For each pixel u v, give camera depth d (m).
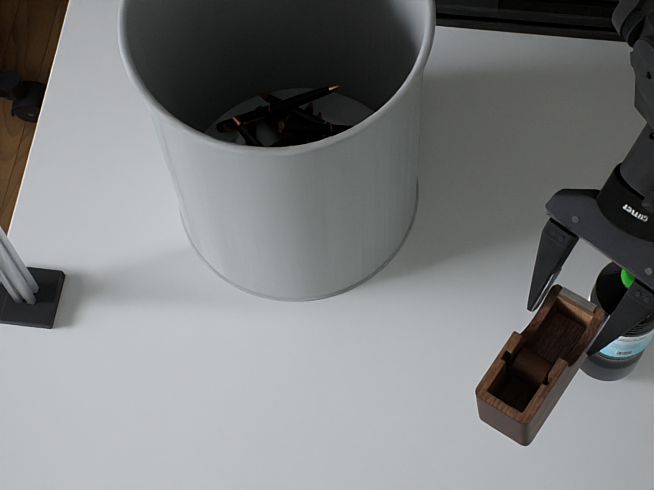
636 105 0.920
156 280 1.291
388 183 1.136
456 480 1.193
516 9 1.362
